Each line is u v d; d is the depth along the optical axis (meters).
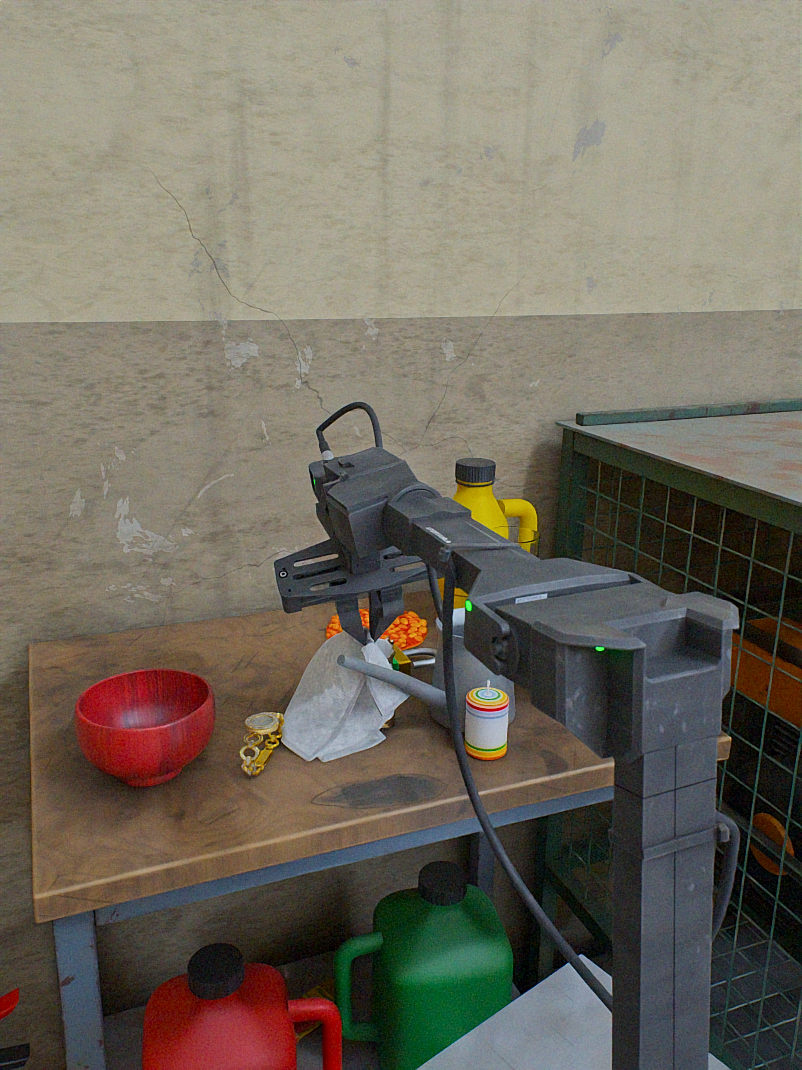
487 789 0.804
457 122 1.133
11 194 0.977
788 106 1.304
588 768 0.840
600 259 1.261
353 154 1.097
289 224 1.092
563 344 1.277
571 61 1.166
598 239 1.251
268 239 1.087
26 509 1.071
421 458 1.244
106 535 1.114
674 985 0.416
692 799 0.401
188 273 1.064
